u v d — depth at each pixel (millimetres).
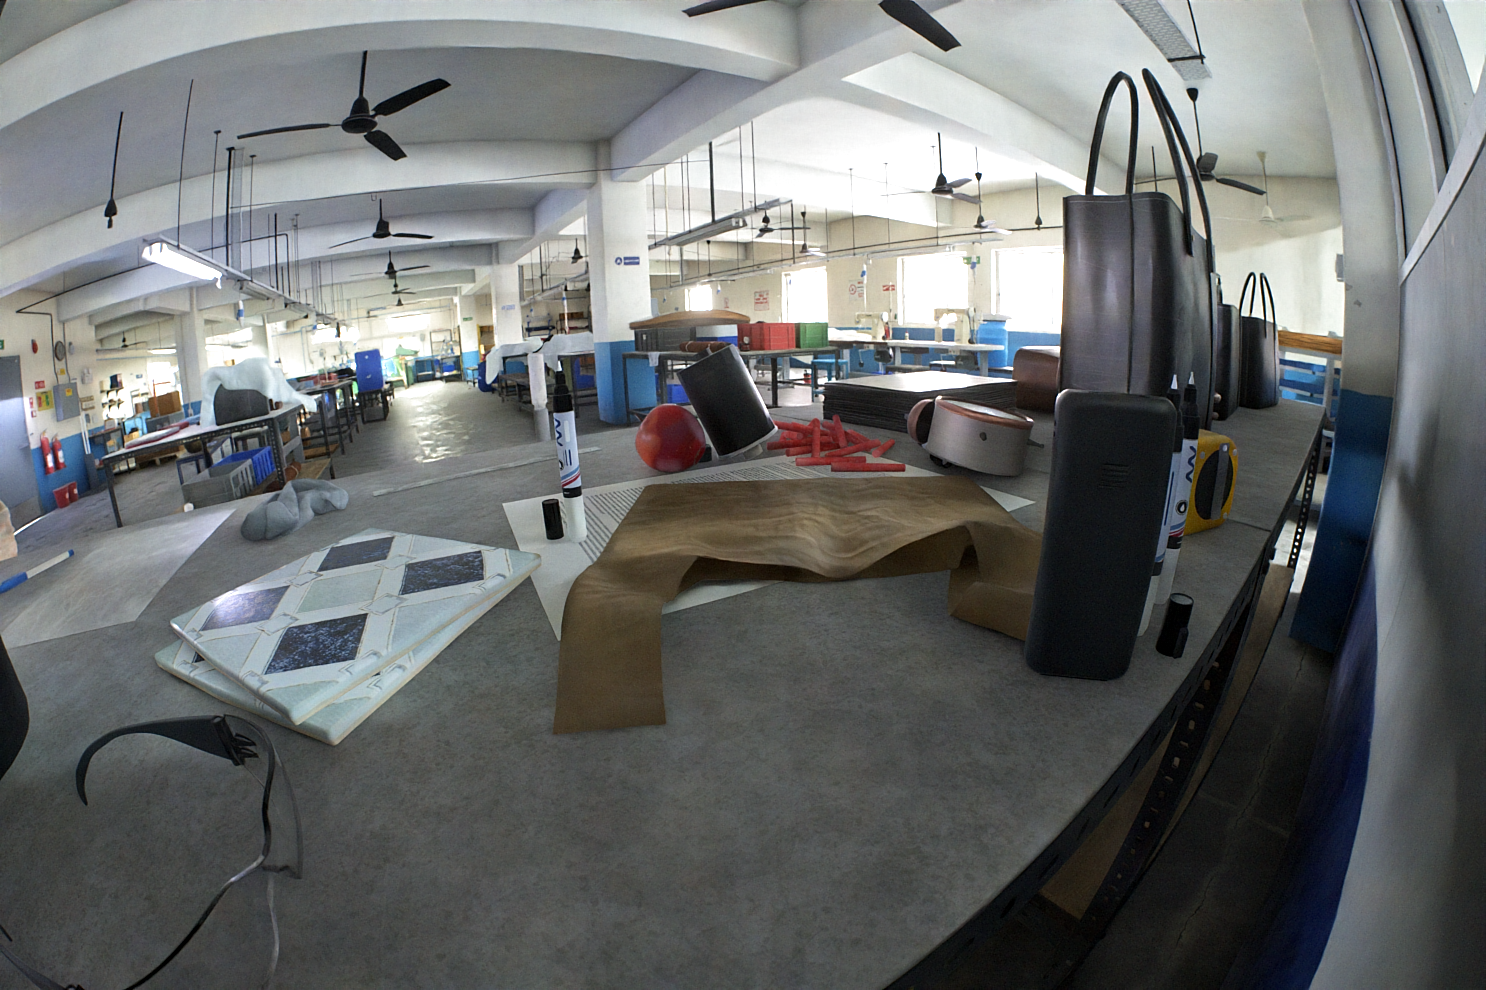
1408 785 243
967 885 140
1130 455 198
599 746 213
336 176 3923
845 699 239
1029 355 956
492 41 2164
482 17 1926
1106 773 174
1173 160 443
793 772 197
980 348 5238
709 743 215
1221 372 888
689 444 600
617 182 5325
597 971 118
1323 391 3121
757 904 142
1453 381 374
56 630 231
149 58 1052
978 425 543
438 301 17706
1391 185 788
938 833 162
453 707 233
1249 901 618
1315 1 712
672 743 215
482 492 589
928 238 8704
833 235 10628
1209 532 385
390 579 326
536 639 295
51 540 2699
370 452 5366
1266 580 1419
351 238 6384
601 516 495
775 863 157
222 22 1223
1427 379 546
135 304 5249
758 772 198
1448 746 189
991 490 524
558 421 405
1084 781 173
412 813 168
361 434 6763
